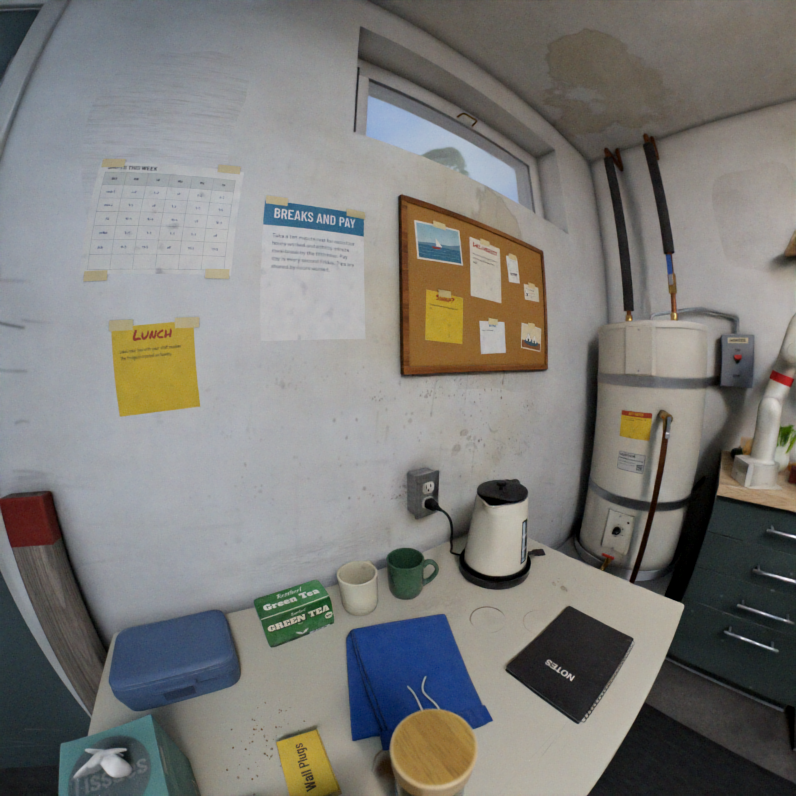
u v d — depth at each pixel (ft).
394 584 1.842
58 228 0.913
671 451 2.682
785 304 2.113
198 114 1.223
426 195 2.233
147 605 1.281
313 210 1.751
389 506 2.266
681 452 2.647
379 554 2.248
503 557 1.909
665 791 0.928
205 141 1.292
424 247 2.212
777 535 1.556
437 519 2.559
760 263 2.306
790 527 1.457
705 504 3.143
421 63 2.159
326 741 0.821
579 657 1.155
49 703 0.731
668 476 2.707
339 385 1.976
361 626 1.589
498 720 0.911
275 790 0.564
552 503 3.766
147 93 1.006
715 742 1.123
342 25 1.585
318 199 1.761
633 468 2.970
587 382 4.059
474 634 1.495
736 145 2.111
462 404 2.602
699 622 2.070
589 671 1.049
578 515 4.411
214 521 1.559
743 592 1.735
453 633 1.518
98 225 1.047
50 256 0.915
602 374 3.477
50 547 0.880
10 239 0.751
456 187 2.406
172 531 1.409
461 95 2.619
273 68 1.400
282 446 1.790
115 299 1.172
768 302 2.307
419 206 2.159
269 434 1.741
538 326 3.127
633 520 2.929
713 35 1.125
